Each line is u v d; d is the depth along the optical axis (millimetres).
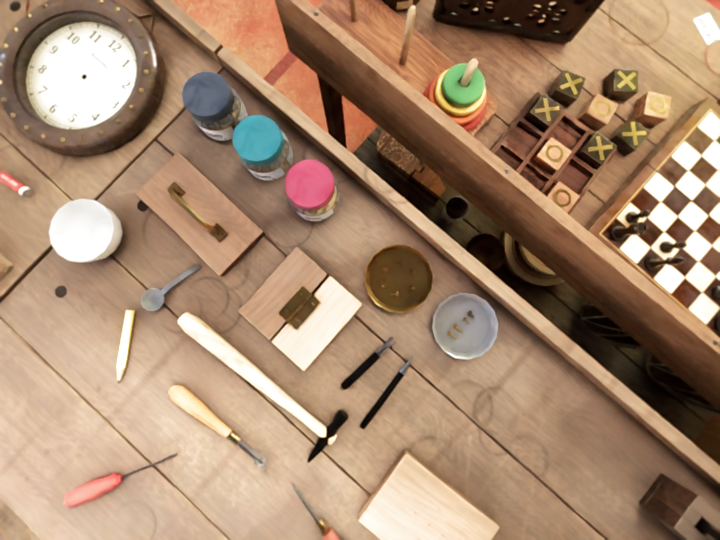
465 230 1078
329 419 447
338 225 471
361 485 440
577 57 546
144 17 499
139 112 462
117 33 487
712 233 495
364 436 445
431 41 548
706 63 544
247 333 458
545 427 446
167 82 490
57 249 429
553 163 493
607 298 486
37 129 457
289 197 411
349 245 468
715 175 503
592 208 523
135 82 464
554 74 543
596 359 1041
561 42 545
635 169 529
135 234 470
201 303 461
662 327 446
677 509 398
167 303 461
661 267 491
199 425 447
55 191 476
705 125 510
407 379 452
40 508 438
